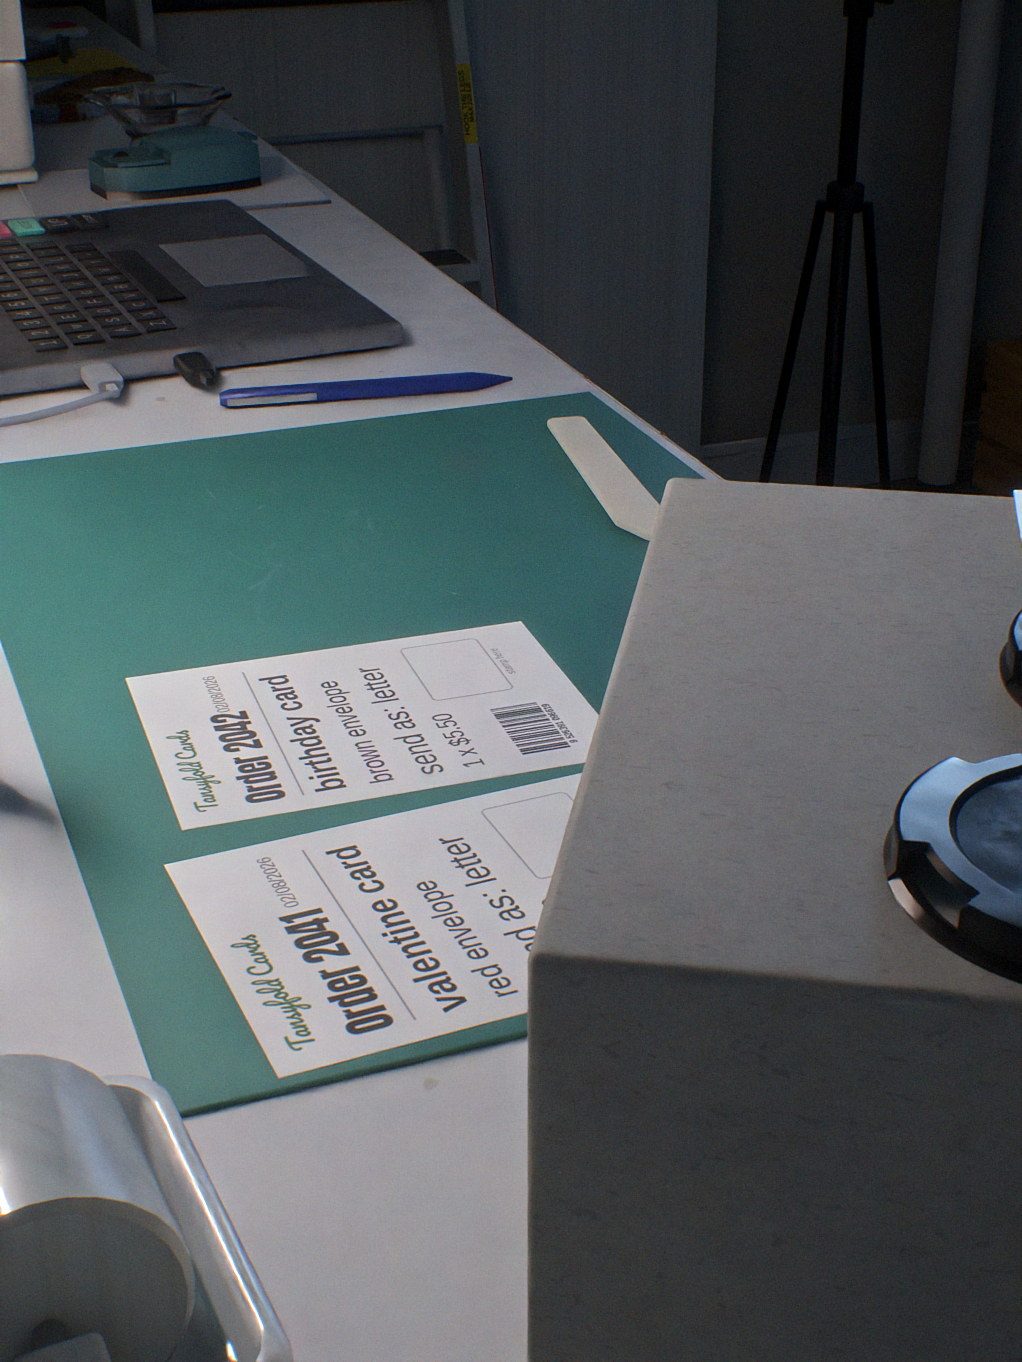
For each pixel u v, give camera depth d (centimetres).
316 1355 39.2
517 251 249.9
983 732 30.9
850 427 290.6
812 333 282.4
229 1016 49.0
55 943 52.2
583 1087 26.1
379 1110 46.0
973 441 299.1
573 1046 25.9
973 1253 26.2
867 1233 26.4
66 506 80.2
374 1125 45.5
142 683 65.6
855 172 253.7
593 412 91.0
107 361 94.3
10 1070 36.7
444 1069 47.4
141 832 57.0
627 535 77.5
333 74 232.2
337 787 59.3
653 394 265.6
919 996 24.7
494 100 240.6
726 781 29.5
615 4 241.2
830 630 34.3
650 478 83.2
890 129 273.4
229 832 57.0
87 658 67.4
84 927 52.9
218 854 55.9
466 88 228.8
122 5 220.5
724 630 34.3
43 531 77.8
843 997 24.8
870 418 292.1
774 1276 27.0
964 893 25.6
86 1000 49.9
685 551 37.5
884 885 26.9
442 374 93.9
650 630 34.3
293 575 73.9
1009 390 282.0
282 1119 45.7
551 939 25.7
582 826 28.3
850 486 294.2
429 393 93.9
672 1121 26.1
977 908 25.1
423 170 241.0
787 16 260.9
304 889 54.2
